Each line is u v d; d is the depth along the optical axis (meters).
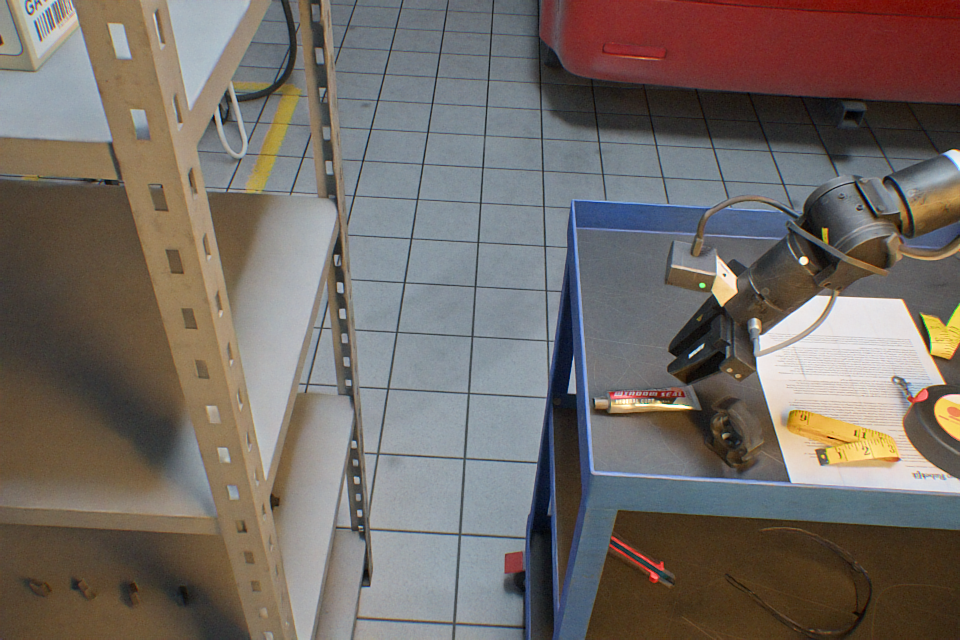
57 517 0.776
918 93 2.613
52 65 0.572
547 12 2.765
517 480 1.917
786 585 1.192
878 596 1.186
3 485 0.784
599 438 0.908
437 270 2.436
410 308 2.316
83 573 1.141
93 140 0.510
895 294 1.099
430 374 2.142
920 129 3.118
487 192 2.725
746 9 2.434
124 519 0.774
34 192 1.110
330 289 1.238
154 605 1.112
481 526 1.827
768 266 0.777
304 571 1.155
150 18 0.462
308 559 1.168
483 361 2.182
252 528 0.770
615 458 0.889
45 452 0.812
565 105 3.146
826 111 3.188
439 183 2.751
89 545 1.171
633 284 1.093
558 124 3.046
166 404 0.860
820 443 0.915
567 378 1.371
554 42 2.758
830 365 1.000
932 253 0.735
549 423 1.378
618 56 2.582
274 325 0.949
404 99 3.132
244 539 0.782
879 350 1.022
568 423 1.389
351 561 1.597
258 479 0.756
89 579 1.135
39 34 0.565
